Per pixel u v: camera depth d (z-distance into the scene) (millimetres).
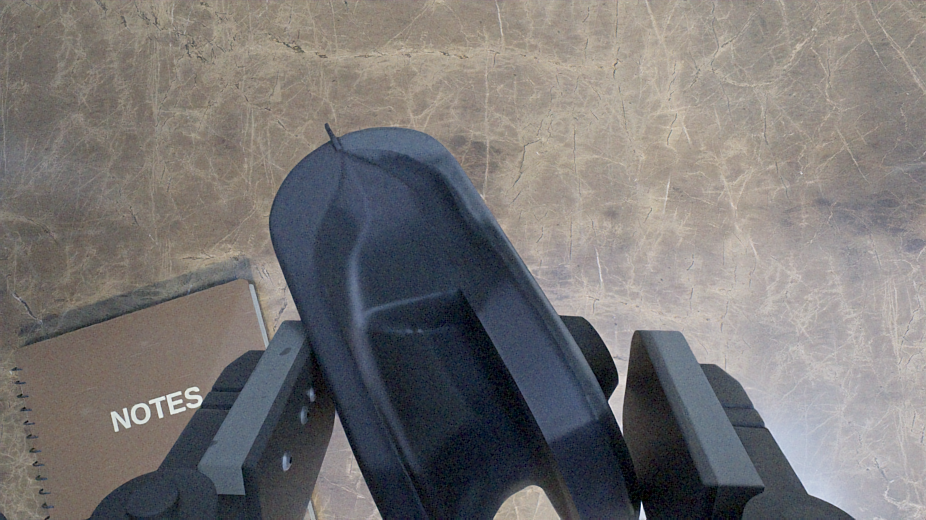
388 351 102
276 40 413
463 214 107
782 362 369
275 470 83
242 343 387
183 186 411
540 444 95
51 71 426
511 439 102
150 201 412
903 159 372
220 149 411
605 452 91
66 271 414
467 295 101
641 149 386
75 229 416
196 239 408
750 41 385
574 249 385
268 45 413
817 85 379
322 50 410
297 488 93
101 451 390
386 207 110
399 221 109
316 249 106
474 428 101
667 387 90
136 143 416
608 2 395
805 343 369
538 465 102
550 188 389
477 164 395
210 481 72
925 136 372
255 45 414
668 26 390
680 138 384
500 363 96
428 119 400
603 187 386
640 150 386
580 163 389
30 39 429
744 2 387
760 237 376
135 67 421
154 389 390
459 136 397
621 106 389
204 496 70
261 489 78
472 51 401
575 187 388
